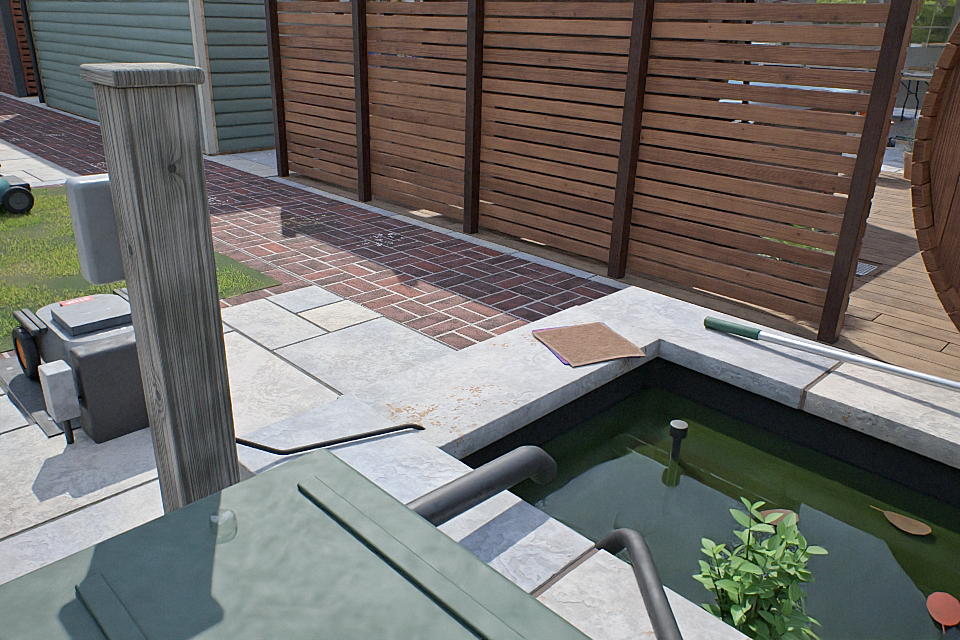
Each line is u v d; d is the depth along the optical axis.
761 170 3.208
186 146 0.896
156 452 1.069
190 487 1.039
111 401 2.228
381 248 4.237
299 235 4.443
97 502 1.980
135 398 2.280
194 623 0.653
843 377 1.566
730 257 3.416
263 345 2.947
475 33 4.120
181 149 0.893
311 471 0.876
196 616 0.660
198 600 0.679
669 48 3.376
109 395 2.218
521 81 4.319
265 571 0.716
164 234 0.908
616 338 1.710
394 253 4.162
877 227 5.018
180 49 6.764
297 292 3.522
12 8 10.617
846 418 1.459
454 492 1.011
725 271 3.452
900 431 1.390
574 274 3.898
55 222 4.559
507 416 1.383
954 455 1.332
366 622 0.659
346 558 0.737
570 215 4.040
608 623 0.903
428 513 0.972
